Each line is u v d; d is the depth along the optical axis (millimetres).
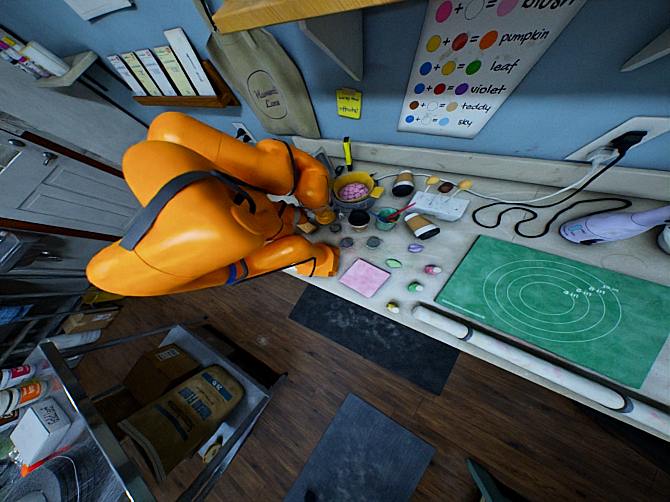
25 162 1310
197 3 352
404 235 540
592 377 355
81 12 491
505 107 356
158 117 192
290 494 1080
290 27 357
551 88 305
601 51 251
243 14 226
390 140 543
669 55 235
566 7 228
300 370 1281
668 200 401
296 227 654
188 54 488
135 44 542
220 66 468
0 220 1337
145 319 1818
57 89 840
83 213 1680
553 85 301
